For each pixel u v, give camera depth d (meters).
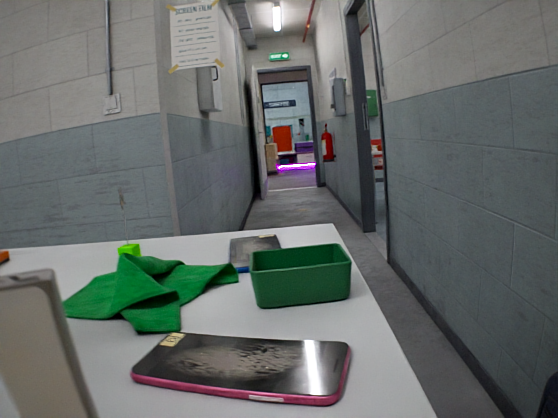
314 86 6.874
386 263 2.941
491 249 1.312
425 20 1.639
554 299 0.914
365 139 3.695
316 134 7.021
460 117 1.468
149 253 0.626
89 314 0.390
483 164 1.323
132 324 0.356
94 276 0.526
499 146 1.188
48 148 1.719
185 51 1.639
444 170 1.713
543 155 0.936
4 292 0.157
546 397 0.615
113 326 0.366
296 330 0.340
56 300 0.171
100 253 0.648
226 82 4.089
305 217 4.798
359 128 3.664
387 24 2.244
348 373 0.266
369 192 3.787
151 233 1.794
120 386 0.264
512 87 1.043
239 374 0.263
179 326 0.357
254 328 0.350
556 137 0.862
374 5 2.450
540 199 0.975
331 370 0.258
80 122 1.698
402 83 2.160
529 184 1.028
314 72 6.827
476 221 1.427
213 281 0.471
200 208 2.403
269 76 11.282
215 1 1.596
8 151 1.720
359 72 3.577
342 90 4.187
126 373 0.282
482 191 1.354
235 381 0.255
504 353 1.203
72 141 1.714
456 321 1.666
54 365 0.170
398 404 0.223
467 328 1.541
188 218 2.084
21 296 0.161
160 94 1.705
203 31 1.623
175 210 1.846
